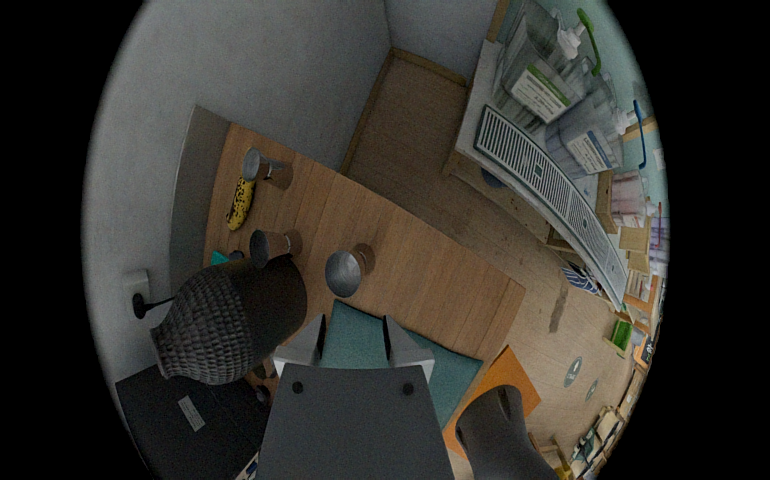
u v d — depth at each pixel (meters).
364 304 0.281
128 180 0.103
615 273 0.372
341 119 0.869
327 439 0.058
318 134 0.747
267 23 0.292
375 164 1.119
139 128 0.102
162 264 0.237
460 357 0.248
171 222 0.245
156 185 0.188
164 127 0.168
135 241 0.145
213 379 0.119
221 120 0.307
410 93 1.061
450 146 1.027
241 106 0.356
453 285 0.254
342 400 0.076
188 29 0.115
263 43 0.319
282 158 0.304
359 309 0.283
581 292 0.810
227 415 0.228
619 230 0.369
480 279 0.246
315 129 0.713
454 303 0.254
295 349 0.107
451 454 1.052
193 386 0.209
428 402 0.076
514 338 0.961
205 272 0.154
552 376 0.863
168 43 0.087
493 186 0.859
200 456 0.102
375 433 0.062
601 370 0.628
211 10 0.139
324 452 0.052
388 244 0.271
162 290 0.240
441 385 0.255
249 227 0.324
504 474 0.173
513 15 0.356
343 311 0.282
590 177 0.445
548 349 0.888
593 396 0.621
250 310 0.174
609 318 0.658
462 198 1.024
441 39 0.751
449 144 1.028
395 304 0.271
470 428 0.348
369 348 0.276
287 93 0.490
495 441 0.260
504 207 0.878
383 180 1.112
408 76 1.058
